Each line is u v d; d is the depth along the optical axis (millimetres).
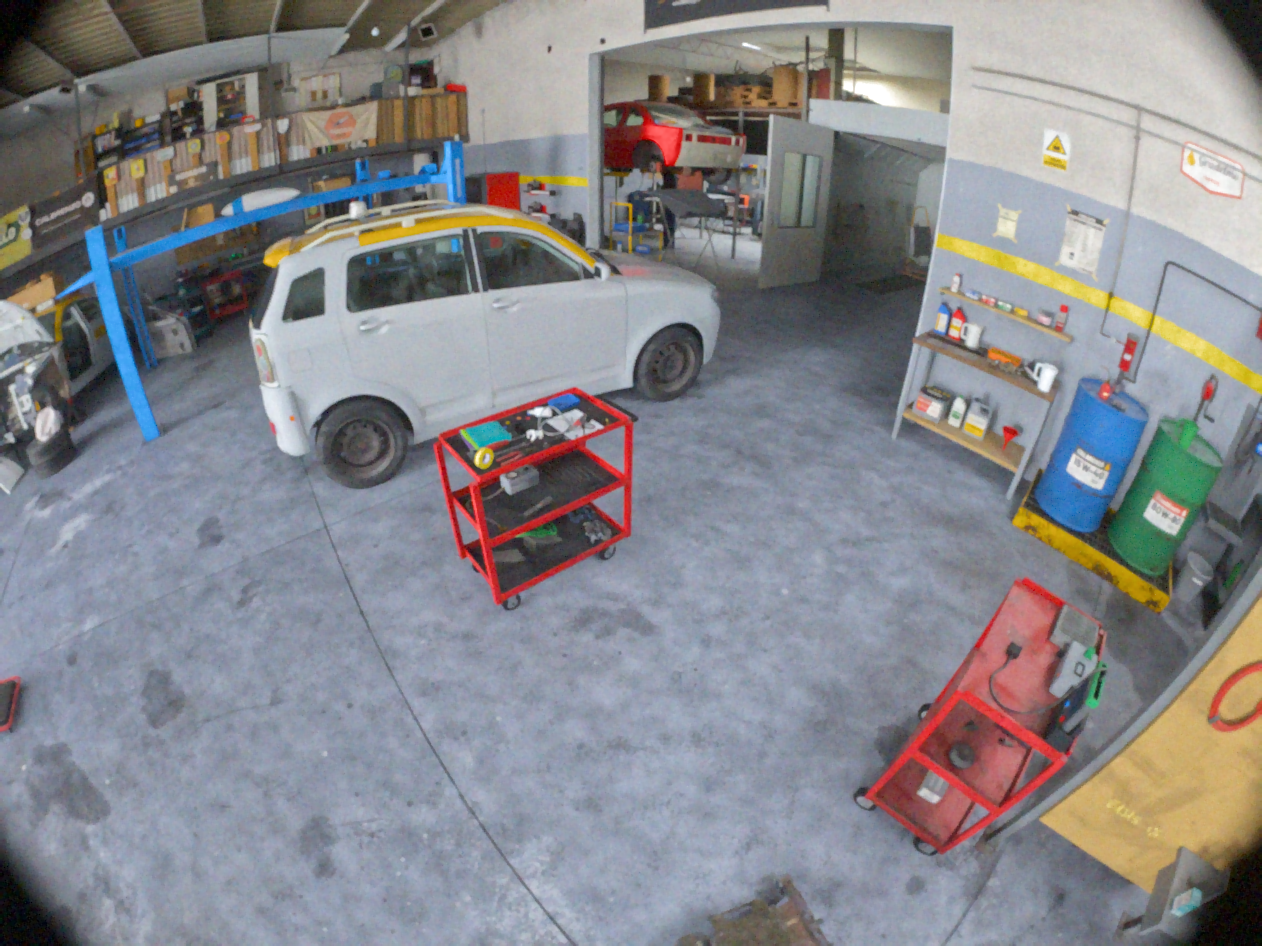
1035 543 2782
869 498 3226
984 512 3076
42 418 3132
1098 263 2416
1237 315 1618
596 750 1855
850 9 2934
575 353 3640
